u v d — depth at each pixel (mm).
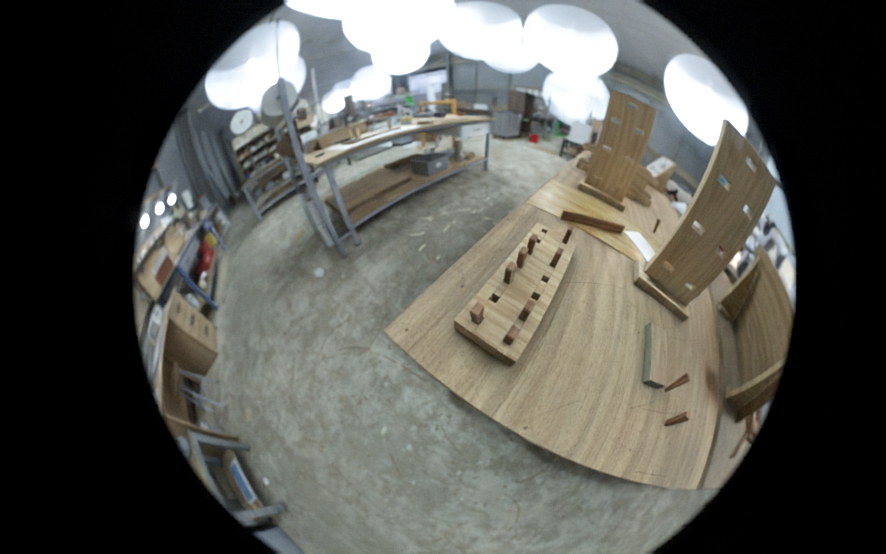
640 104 224
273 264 1368
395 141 3580
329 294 1181
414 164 1804
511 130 3948
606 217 452
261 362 784
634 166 382
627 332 240
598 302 278
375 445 645
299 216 1905
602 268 326
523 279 270
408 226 1635
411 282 1261
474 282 300
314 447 554
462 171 2452
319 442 584
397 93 7911
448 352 232
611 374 202
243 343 826
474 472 592
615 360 214
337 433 646
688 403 130
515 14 1321
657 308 264
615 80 2760
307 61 1905
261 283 1214
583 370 211
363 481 498
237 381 618
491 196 1989
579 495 422
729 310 201
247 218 2244
